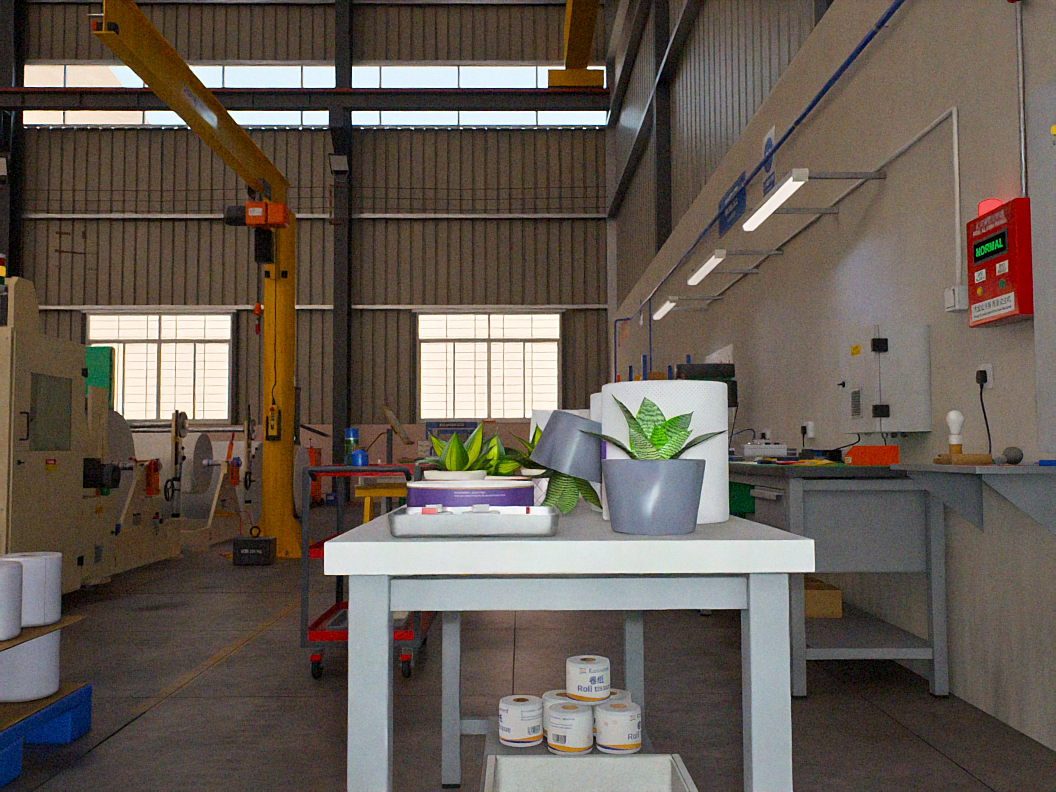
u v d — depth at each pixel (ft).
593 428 5.166
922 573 12.259
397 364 56.150
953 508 10.639
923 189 12.191
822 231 16.243
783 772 3.778
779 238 18.924
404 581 3.836
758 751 3.781
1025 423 9.756
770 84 21.742
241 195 56.565
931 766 8.806
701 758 9.045
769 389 19.714
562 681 12.073
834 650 11.248
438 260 56.474
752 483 13.227
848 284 14.969
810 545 3.746
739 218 22.352
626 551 3.737
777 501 11.804
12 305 17.597
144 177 56.564
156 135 56.709
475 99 54.101
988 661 10.548
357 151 56.781
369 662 3.785
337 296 54.415
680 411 4.562
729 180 23.403
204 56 56.998
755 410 20.890
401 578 3.852
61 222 56.463
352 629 3.791
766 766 3.778
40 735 9.579
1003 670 10.223
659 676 12.322
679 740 9.606
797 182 13.020
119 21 16.629
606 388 4.795
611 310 55.854
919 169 12.312
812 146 16.786
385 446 55.286
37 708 9.089
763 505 12.483
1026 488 8.950
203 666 13.009
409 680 12.160
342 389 54.129
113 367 33.260
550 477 5.410
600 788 5.681
